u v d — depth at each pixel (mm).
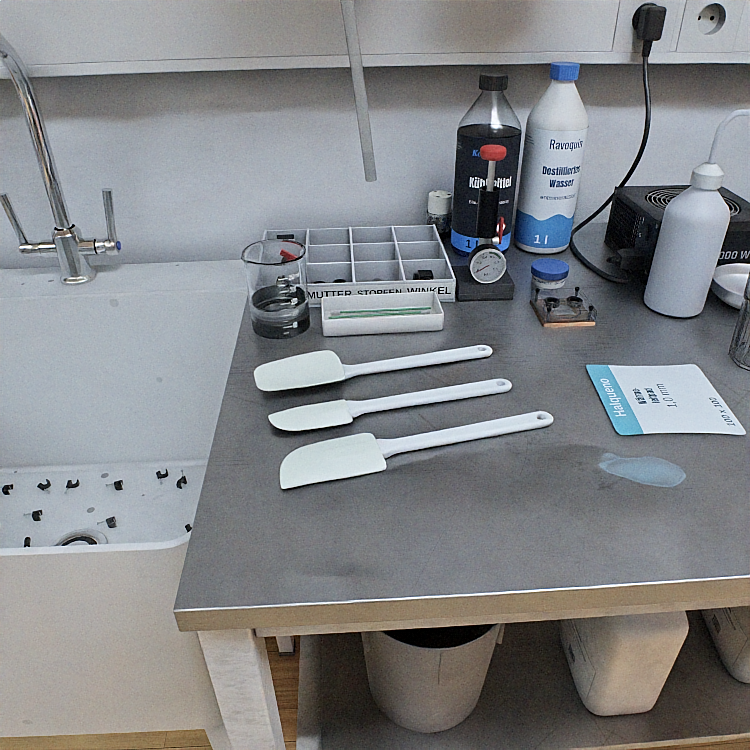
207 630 442
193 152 943
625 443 568
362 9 798
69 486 1022
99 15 783
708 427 580
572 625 1078
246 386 650
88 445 1048
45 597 557
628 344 710
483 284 788
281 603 432
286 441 576
